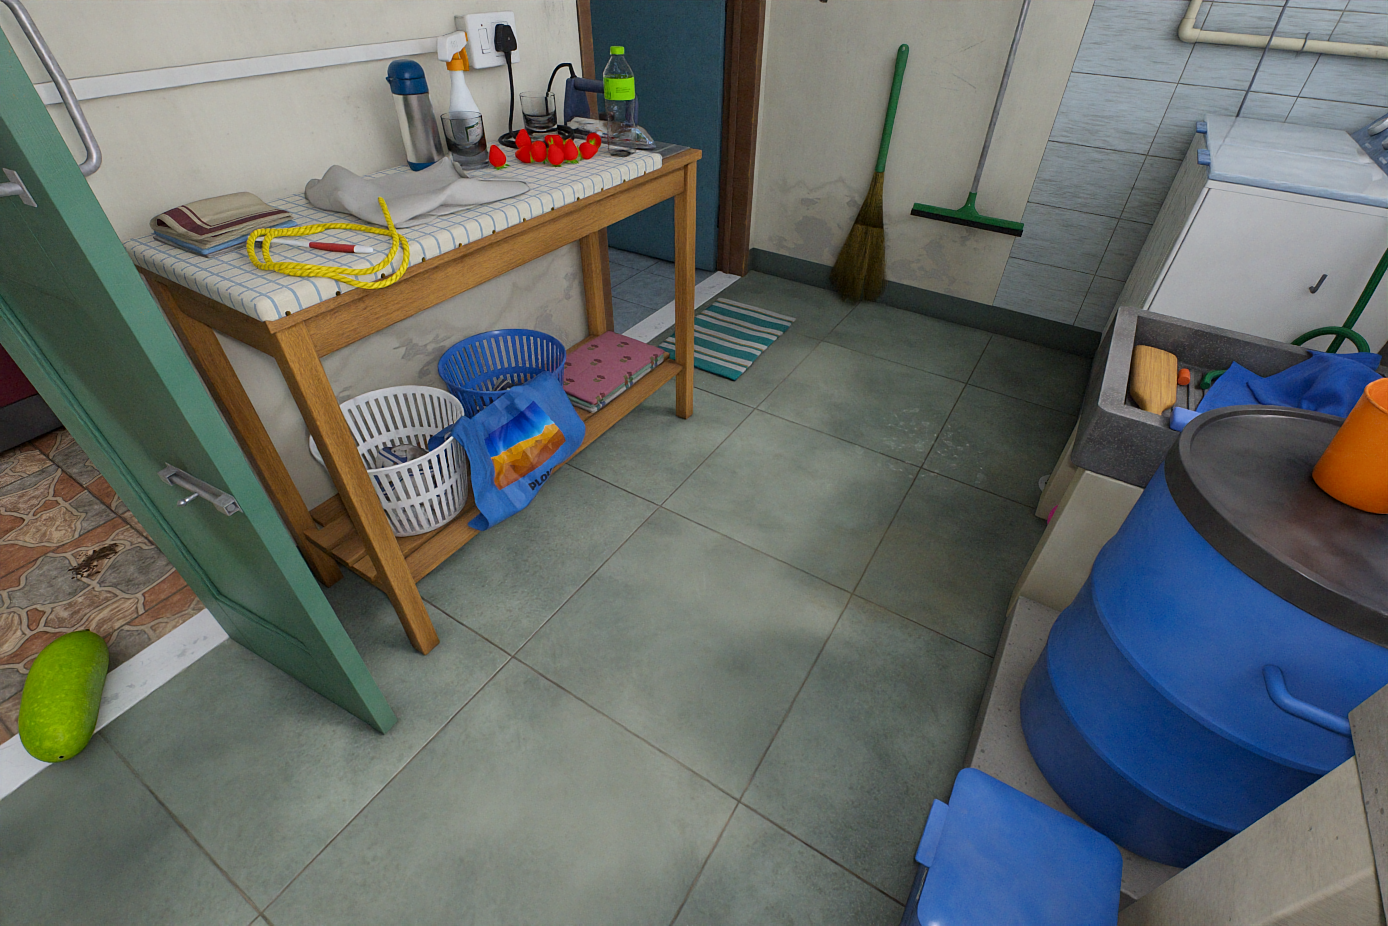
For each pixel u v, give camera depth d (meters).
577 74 1.641
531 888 1.013
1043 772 1.058
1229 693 0.736
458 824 1.085
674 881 1.026
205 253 0.902
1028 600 1.362
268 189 1.123
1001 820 0.822
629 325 2.511
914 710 1.267
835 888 1.023
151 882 1.003
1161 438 1.056
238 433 1.182
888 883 1.029
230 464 0.775
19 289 0.754
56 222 0.577
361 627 1.391
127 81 0.901
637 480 1.791
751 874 1.036
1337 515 0.704
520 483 1.409
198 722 1.213
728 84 2.447
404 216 0.997
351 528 1.348
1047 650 1.054
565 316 1.945
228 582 1.113
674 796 1.130
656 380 1.829
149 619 1.393
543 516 1.672
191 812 1.087
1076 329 2.355
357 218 1.048
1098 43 1.884
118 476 1.001
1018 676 1.218
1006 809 0.833
